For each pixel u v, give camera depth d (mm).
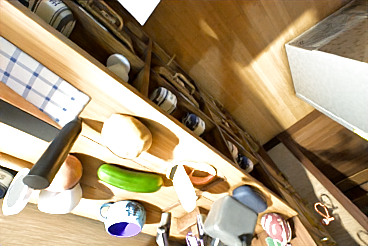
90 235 498
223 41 1092
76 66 265
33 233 417
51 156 222
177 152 398
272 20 1055
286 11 1036
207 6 972
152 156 396
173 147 388
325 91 1018
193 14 987
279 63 1222
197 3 959
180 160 415
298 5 1026
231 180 488
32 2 364
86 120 322
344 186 2224
